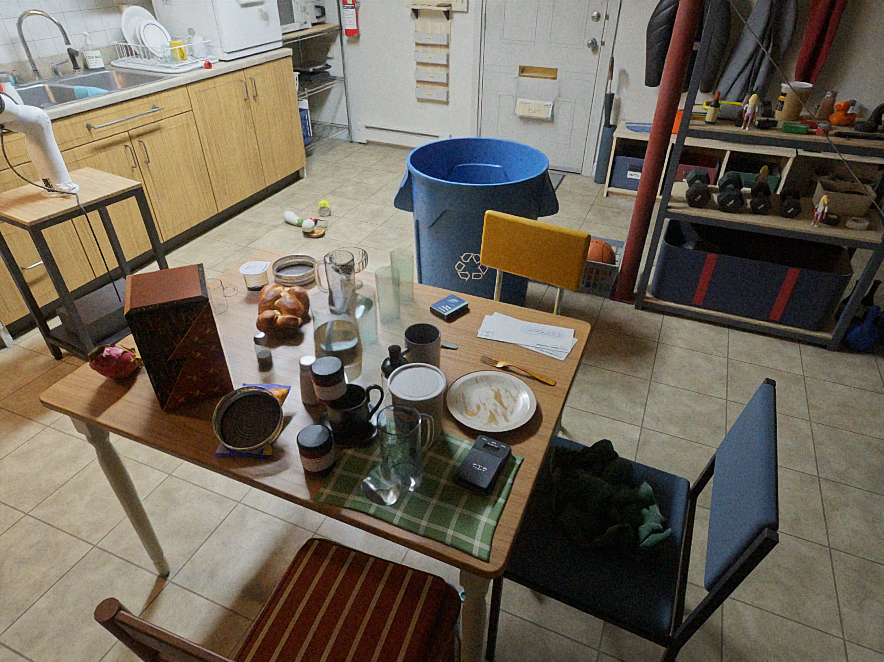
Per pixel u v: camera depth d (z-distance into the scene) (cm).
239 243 349.2
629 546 123.0
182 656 72.8
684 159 408.2
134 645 79.2
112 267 300.0
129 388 129.4
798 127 226.6
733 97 366.9
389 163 469.6
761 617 162.5
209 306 114.1
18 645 155.3
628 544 122.9
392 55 459.6
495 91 442.3
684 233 298.8
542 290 306.8
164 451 115.9
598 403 234.0
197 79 321.1
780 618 162.4
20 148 246.4
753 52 350.1
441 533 98.8
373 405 124.0
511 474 109.6
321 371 110.0
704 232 294.6
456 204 229.7
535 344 143.7
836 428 223.8
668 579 122.0
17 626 159.4
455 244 242.6
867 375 250.4
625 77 401.7
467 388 128.7
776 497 95.9
